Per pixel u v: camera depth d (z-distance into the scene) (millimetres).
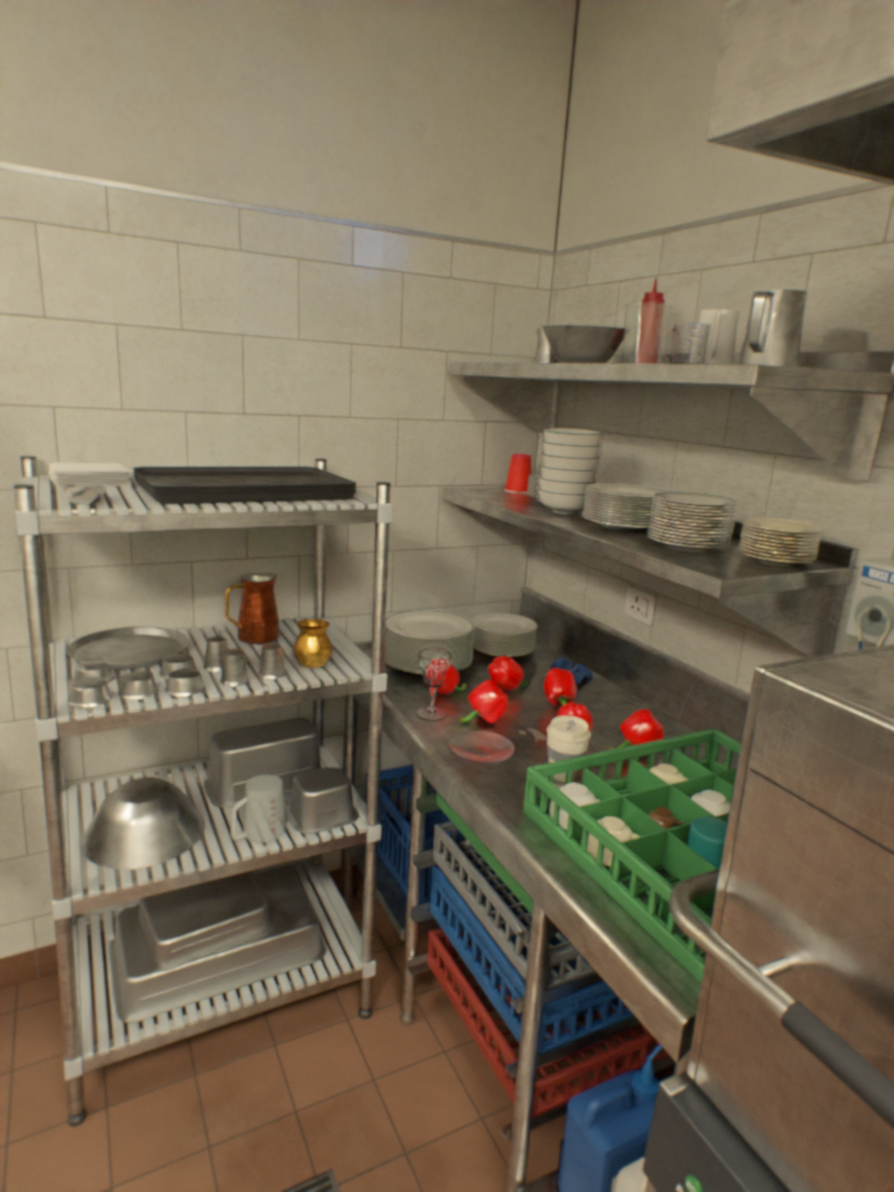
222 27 1792
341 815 1946
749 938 885
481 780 1611
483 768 1661
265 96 1866
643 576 2066
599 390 2175
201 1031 1881
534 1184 1594
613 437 2135
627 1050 1714
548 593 2480
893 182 887
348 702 2327
